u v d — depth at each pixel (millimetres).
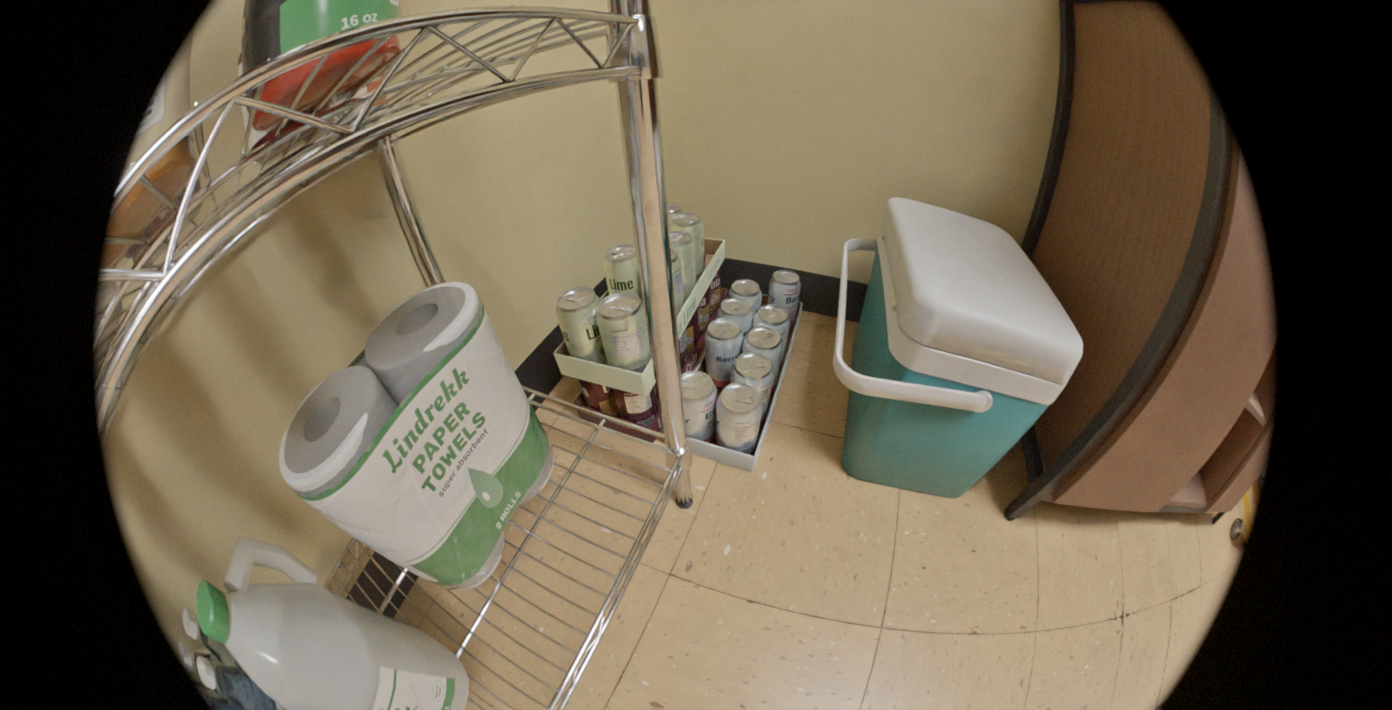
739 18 479
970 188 518
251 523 163
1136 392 192
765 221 757
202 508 95
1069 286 375
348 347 306
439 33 61
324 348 274
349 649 109
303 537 235
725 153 685
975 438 374
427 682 156
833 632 361
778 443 594
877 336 471
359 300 310
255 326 183
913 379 362
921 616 349
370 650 124
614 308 471
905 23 371
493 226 486
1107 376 263
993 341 289
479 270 484
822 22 434
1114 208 233
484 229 471
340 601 147
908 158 543
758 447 540
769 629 377
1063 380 266
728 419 501
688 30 523
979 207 531
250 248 160
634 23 139
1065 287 387
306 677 63
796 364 727
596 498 535
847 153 590
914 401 365
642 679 334
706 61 561
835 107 539
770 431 613
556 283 666
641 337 484
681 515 511
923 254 373
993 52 321
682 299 609
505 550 465
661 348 301
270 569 172
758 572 438
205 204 88
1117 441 222
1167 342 139
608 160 710
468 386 254
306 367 253
